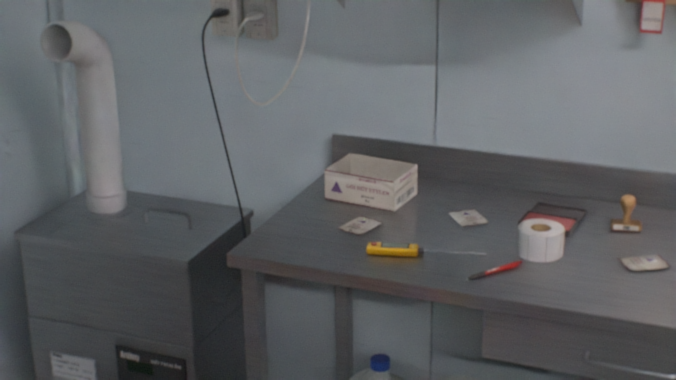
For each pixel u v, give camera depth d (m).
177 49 2.763
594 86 2.395
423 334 2.780
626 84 2.367
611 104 2.394
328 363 2.923
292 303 2.900
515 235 2.276
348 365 2.814
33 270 2.645
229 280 2.672
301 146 2.724
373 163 2.527
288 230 2.315
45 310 2.676
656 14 2.243
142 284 2.532
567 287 2.052
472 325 2.717
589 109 2.417
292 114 2.703
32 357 2.966
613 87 2.380
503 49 2.443
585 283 2.066
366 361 2.875
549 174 2.474
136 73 2.834
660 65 2.326
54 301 2.654
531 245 2.148
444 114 2.550
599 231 2.290
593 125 2.426
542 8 2.378
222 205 2.760
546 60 2.415
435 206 2.428
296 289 2.880
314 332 2.906
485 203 2.441
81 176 3.010
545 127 2.469
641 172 2.393
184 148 2.859
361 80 2.600
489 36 2.445
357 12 2.544
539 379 2.699
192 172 2.875
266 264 2.184
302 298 2.882
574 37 2.374
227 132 2.792
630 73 2.355
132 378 2.640
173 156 2.881
